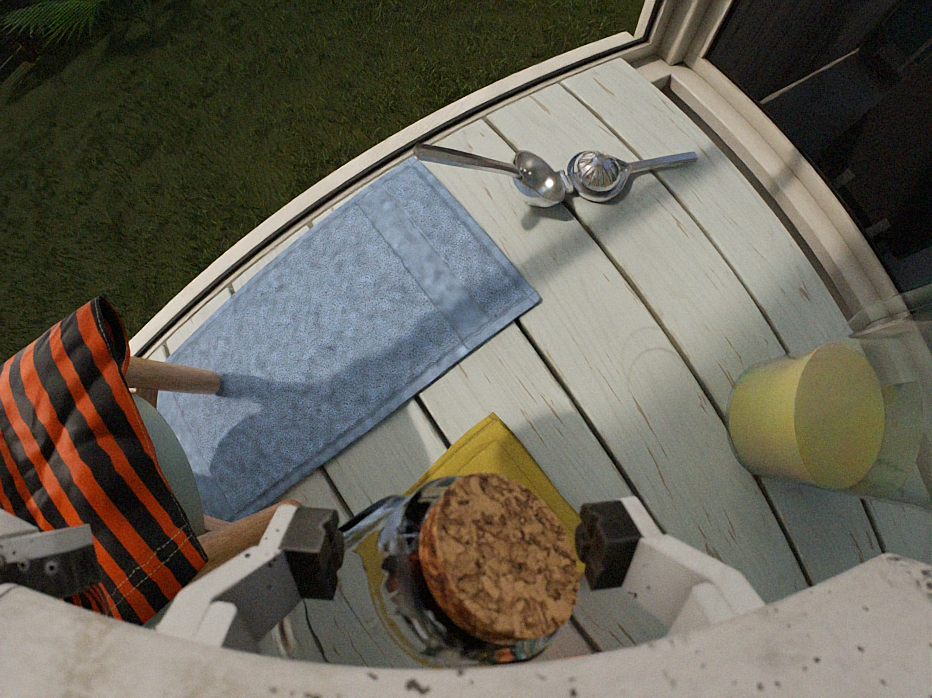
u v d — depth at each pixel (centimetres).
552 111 34.1
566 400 29.4
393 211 32.7
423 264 31.6
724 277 30.1
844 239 41.4
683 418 28.4
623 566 7.9
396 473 29.4
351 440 29.6
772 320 29.1
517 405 29.6
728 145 48.1
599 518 8.5
